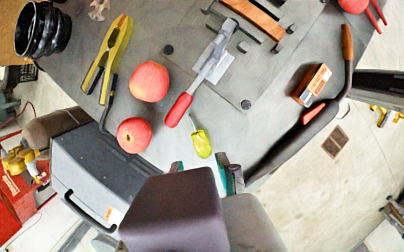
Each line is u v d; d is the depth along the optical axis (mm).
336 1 193
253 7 204
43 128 381
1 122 1051
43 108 1272
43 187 1119
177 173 65
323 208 1371
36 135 353
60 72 276
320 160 1201
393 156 1125
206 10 207
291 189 1307
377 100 424
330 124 1100
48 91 1202
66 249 937
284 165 1236
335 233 1522
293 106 265
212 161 309
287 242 1570
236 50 238
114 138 548
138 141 242
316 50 231
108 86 259
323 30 218
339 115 1070
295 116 270
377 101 430
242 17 221
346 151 1157
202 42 238
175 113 223
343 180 1251
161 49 246
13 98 1290
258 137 287
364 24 196
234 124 283
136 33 246
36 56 189
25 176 1129
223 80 255
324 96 254
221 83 256
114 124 302
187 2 225
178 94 275
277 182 1290
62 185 398
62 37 224
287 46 228
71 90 287
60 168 372
